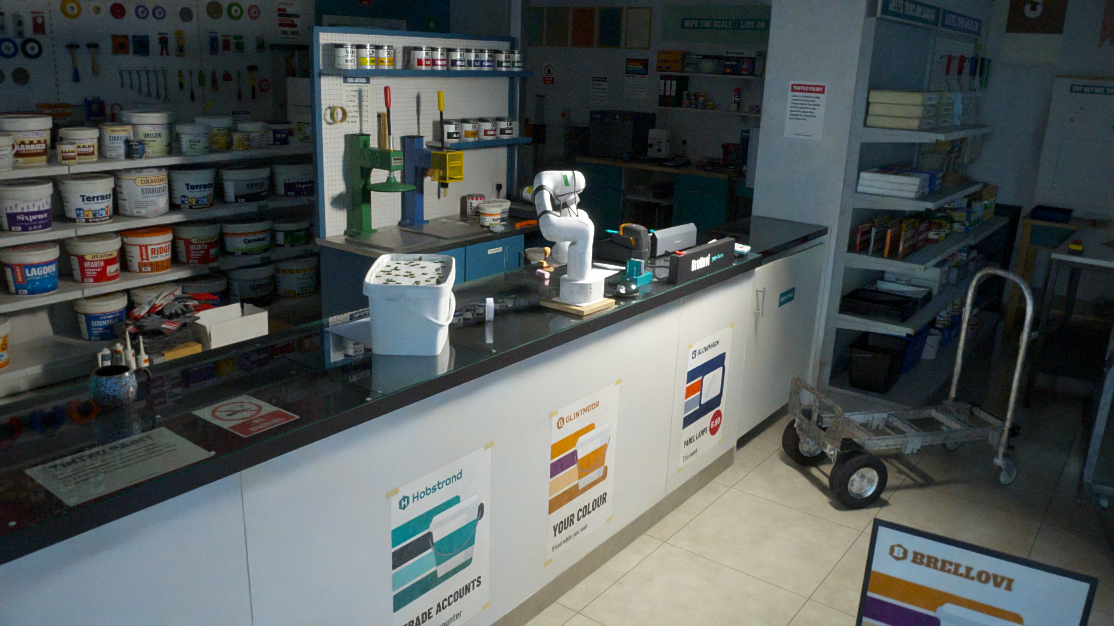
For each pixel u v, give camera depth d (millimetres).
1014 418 4808
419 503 2349
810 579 3228
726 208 7649
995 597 1253
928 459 4262
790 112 4618
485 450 2540
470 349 2502
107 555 1638
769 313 4184
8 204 4488
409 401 2193
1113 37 6135
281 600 2018
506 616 2810
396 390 2179
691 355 3529
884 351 4965
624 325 3045
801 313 4551
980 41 6437
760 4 7670
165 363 2290
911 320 4617
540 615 2965
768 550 3414
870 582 1349
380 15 9059
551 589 3006
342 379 2237
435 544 2440
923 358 5323
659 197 8176
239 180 5554
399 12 9256
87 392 2086
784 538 3505
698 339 3553
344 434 2077
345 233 4773
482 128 5307
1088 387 5332
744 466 4124
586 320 2819
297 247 6019
